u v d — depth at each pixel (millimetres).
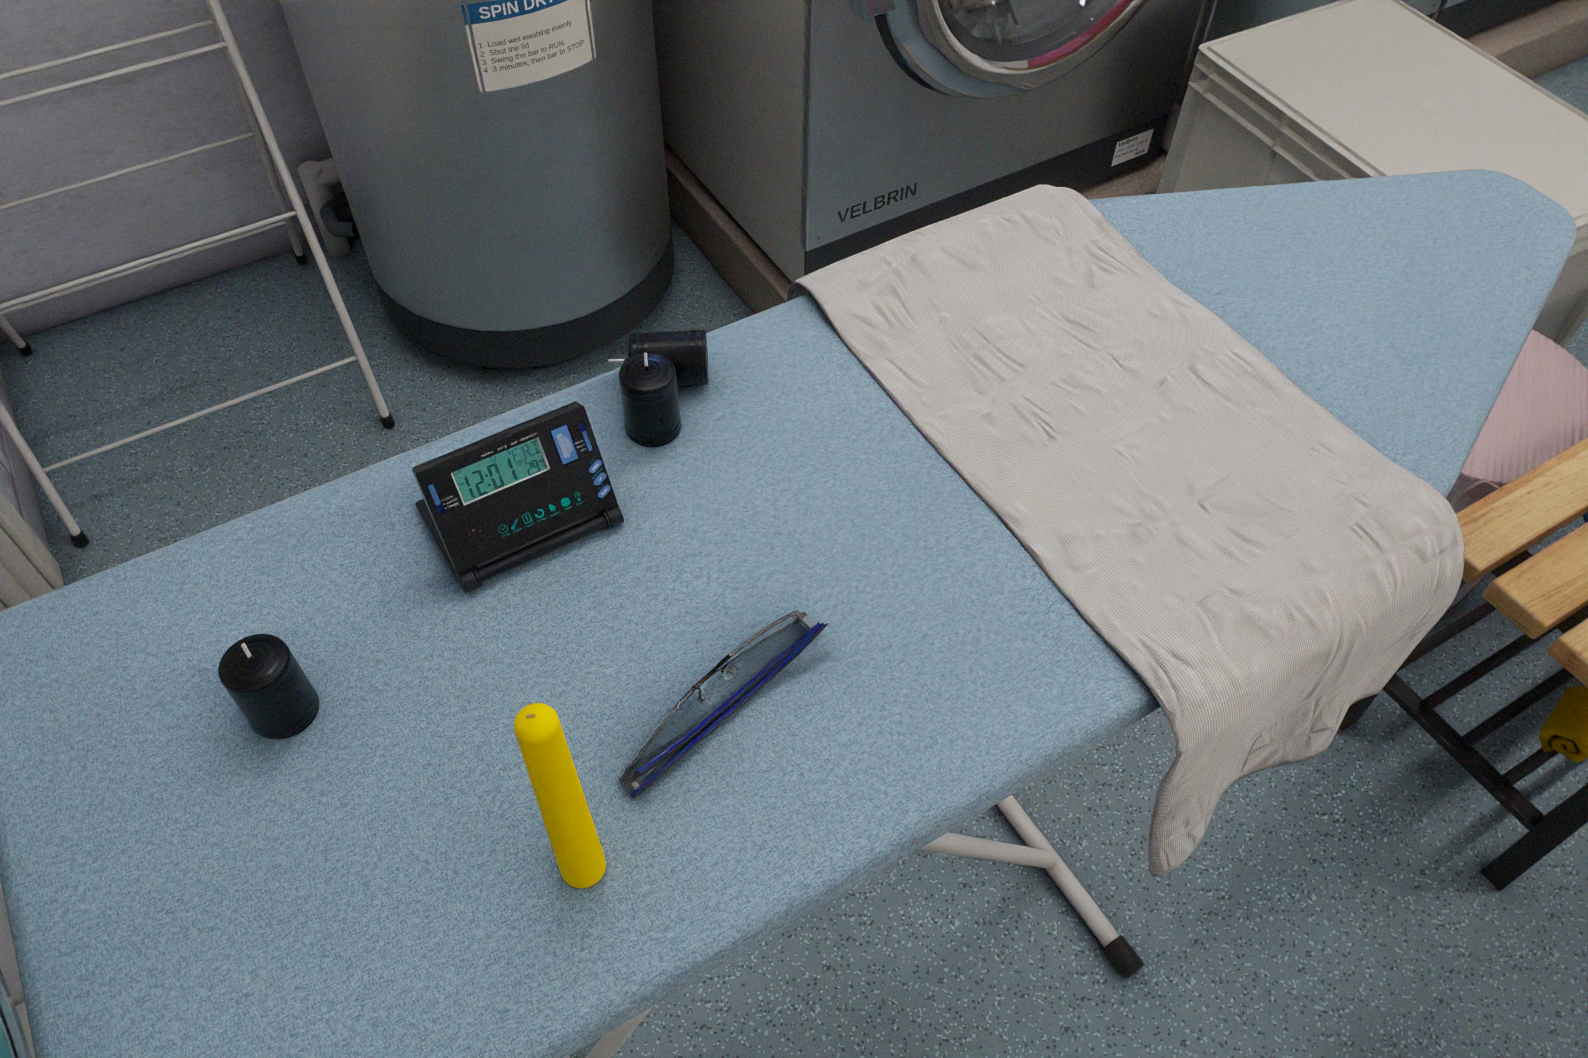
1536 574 1226
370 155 1690
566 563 694
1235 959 1428
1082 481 732
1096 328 817
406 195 1720
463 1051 529
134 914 565
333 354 2057
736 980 1409
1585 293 1839
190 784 607
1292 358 804
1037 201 894
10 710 632
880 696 641
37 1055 529
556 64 1594
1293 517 712
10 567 1656
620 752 619
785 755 619
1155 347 805
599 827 594
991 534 709
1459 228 891
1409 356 806
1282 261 866
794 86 1690
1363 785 1569
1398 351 809
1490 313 833
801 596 681
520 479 673
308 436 1939
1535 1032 1379
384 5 1483
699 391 781
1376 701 1648
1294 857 1508
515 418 765
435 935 560
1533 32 2504
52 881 575
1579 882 1490
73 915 565
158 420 1958
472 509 661
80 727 626
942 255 852
